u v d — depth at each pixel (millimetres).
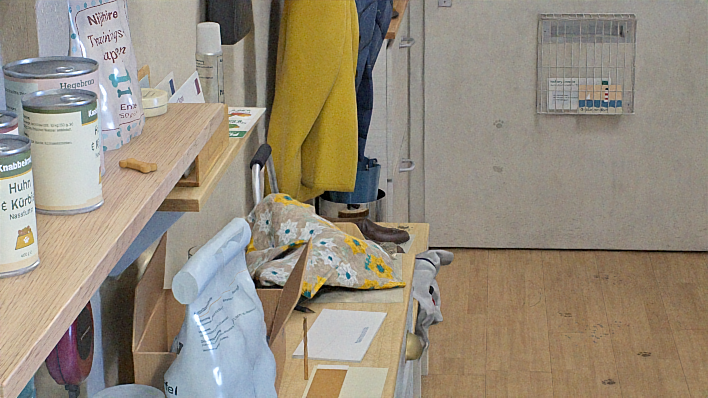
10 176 1309
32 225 1341
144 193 1578
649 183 5517
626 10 5355
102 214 1508
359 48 3624
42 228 1465
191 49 2810
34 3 1849
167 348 2453
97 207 1525
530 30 5403
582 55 5412
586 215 5569
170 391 1815
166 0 2591
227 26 2869
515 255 5576
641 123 5460
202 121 1884
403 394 2781
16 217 1321
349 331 2558
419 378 4050
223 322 1831
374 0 3623
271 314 2435
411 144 5578
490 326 4893
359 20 3583
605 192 5540
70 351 1824
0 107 1727
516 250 5632
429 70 5473
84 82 1596
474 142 5531
